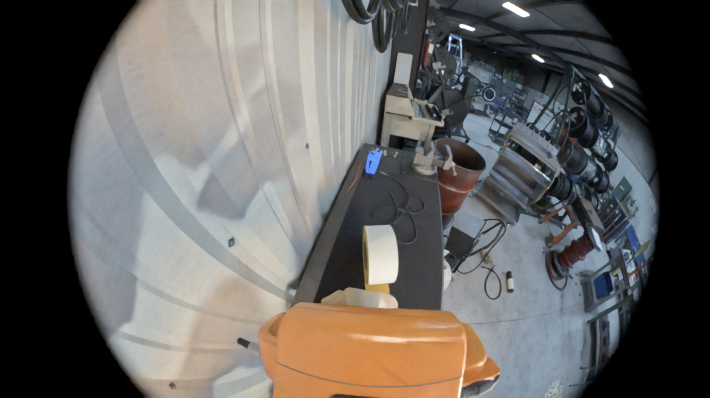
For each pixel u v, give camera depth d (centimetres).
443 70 161.6
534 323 80.5
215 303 16.5
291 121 30.1
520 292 107.7
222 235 20.5
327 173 57.8
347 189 73.4
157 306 6.5
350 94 61.4
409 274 49.0
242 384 17.4
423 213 66.4
